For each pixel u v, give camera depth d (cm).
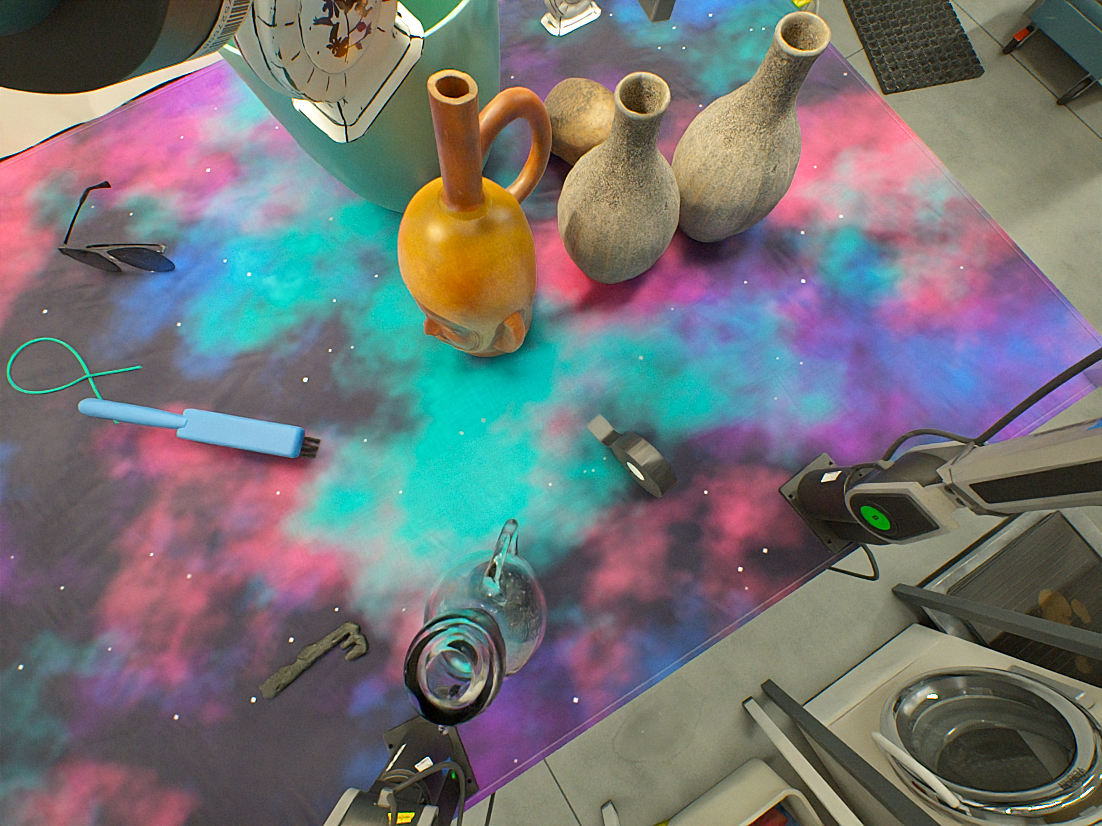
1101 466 20.8
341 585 47.1
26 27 5.9
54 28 6.4
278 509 48.8
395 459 49.7
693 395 50.7
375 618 46.3
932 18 151.7
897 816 67.3
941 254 53.8
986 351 51.2
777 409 50.2
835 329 52.1
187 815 42.9
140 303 54.2
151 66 7.4
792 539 47.3
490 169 57.3
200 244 55.7
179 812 43.0
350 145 39.3
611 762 108.0
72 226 53.2
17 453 50.6
